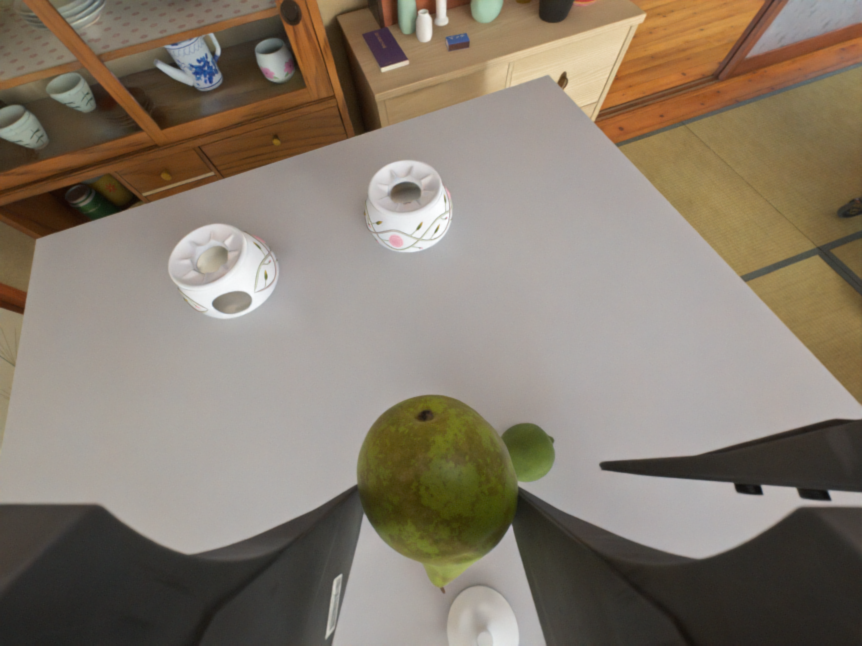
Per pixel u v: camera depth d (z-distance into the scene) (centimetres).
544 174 58.3
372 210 49.9
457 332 47.2
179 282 44.9
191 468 42.1
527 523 10.4
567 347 45.1
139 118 67.1
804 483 7.0
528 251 51.9
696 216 140.6
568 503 37.6
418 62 79.7
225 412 44.8
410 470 9.8
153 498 41.0
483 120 65.2
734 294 46.5
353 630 34.3
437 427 10.5
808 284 124.5
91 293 54.7
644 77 180.1
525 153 60.7
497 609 33.3
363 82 87.6
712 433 39.5
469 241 53.5
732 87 171.8
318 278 52.7
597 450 39.6
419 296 50.0
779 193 142.4
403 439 10.4
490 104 67.0
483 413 42.3
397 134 65.3
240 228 58.2
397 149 63.6
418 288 50.6
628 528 36.2
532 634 33.2
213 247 54.4
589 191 56.0
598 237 52.0
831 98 163.4
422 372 45.1
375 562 36.6
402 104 81.2
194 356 48.6
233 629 5.1
